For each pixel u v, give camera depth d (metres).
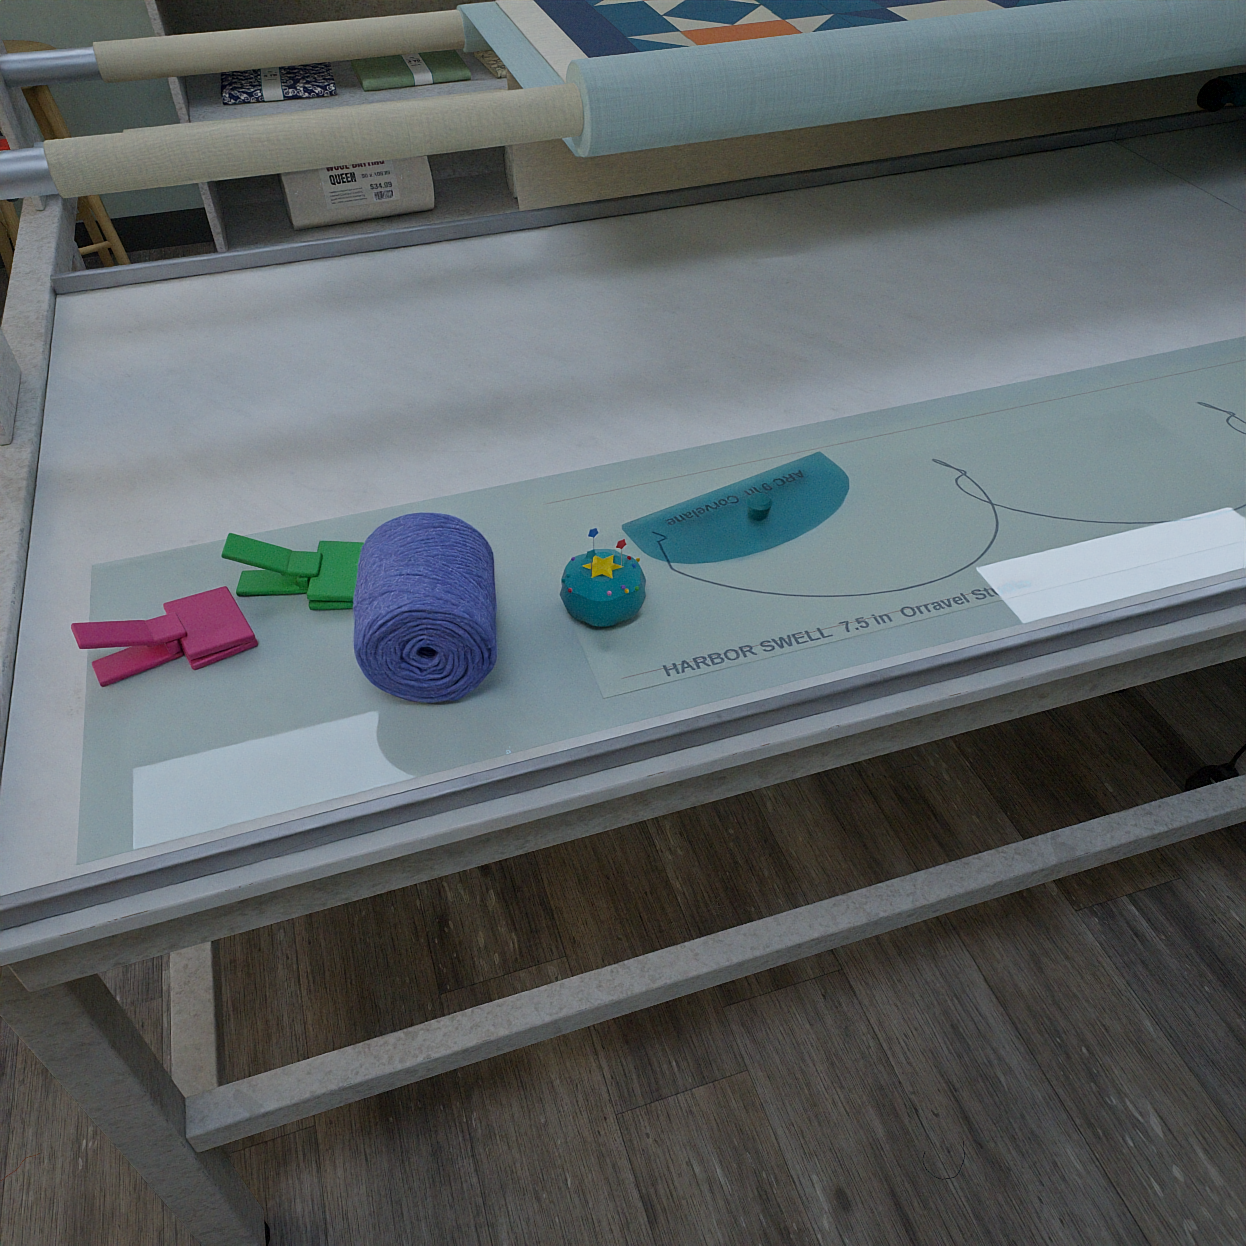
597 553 0.851
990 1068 1.379
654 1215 1.258
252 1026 1.429
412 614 0.731
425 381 1.127
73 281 1.265
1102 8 1.132
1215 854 1.609
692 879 1.583
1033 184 1.480
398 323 1.218
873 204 1.440
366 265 1.324
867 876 1.585
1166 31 1.150
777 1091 1.360
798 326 1.204
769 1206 1.264
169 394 1.112
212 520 0.959
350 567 0.885
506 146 3.060
